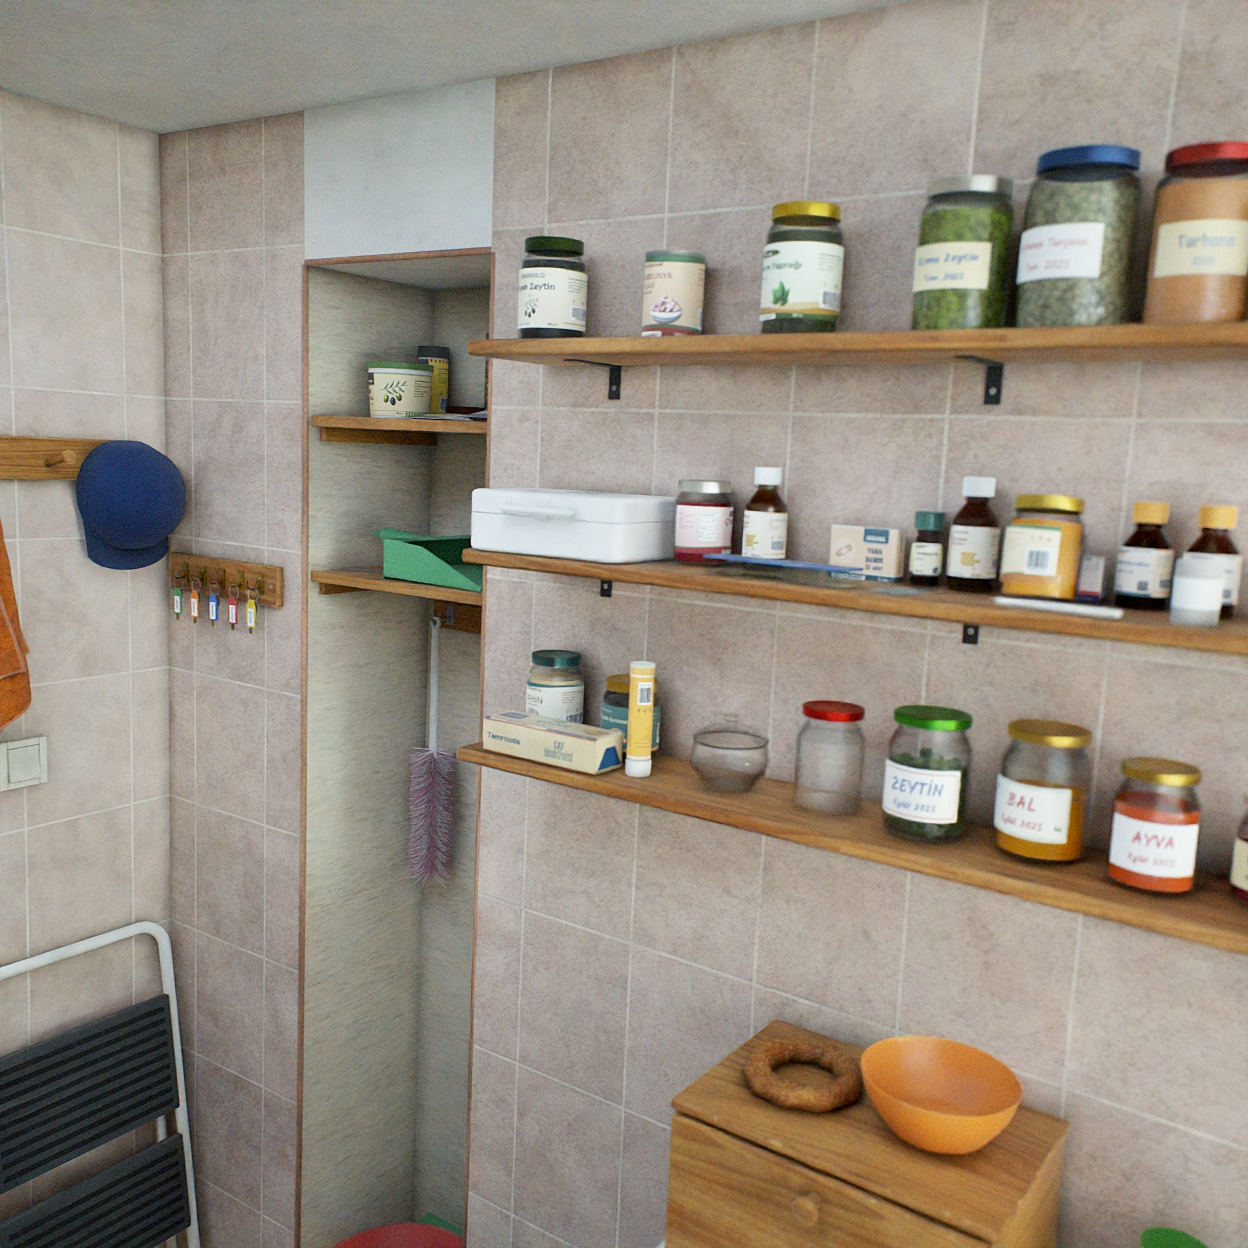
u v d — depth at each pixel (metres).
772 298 1.379
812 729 1.527
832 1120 1.343
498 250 1.743
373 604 2.189
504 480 1.778
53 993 2.191
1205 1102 1.305
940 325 1.273
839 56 1.423
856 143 1.421
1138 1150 1.350
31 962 2.128
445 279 2.068
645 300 1.506
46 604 2.087
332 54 1.652
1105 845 1.336
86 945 2.208
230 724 2.206
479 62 1.652
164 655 2.287
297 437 2.027
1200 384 1.238
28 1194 2.205
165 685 2.297
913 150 1.384
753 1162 1.304
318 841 2.152
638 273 1.610
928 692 1.435
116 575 2.187
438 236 1.805
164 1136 2.357
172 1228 2.314
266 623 2.121
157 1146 2.296
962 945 1.442
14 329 1.989
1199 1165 1.315
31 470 2.022
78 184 2.048
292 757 2.116
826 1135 1.313
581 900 1.772
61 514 2.089
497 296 1.752
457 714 2.291
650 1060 1.727
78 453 2.084
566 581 1.730
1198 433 1.244
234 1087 2.302
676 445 1.602
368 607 2.180
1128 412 1.279
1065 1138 1.349
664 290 1.483
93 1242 2.189
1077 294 1.191
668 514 1.561
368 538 2.160
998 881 1.234
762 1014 1.612
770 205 1.491
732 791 1.493
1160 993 1.319
